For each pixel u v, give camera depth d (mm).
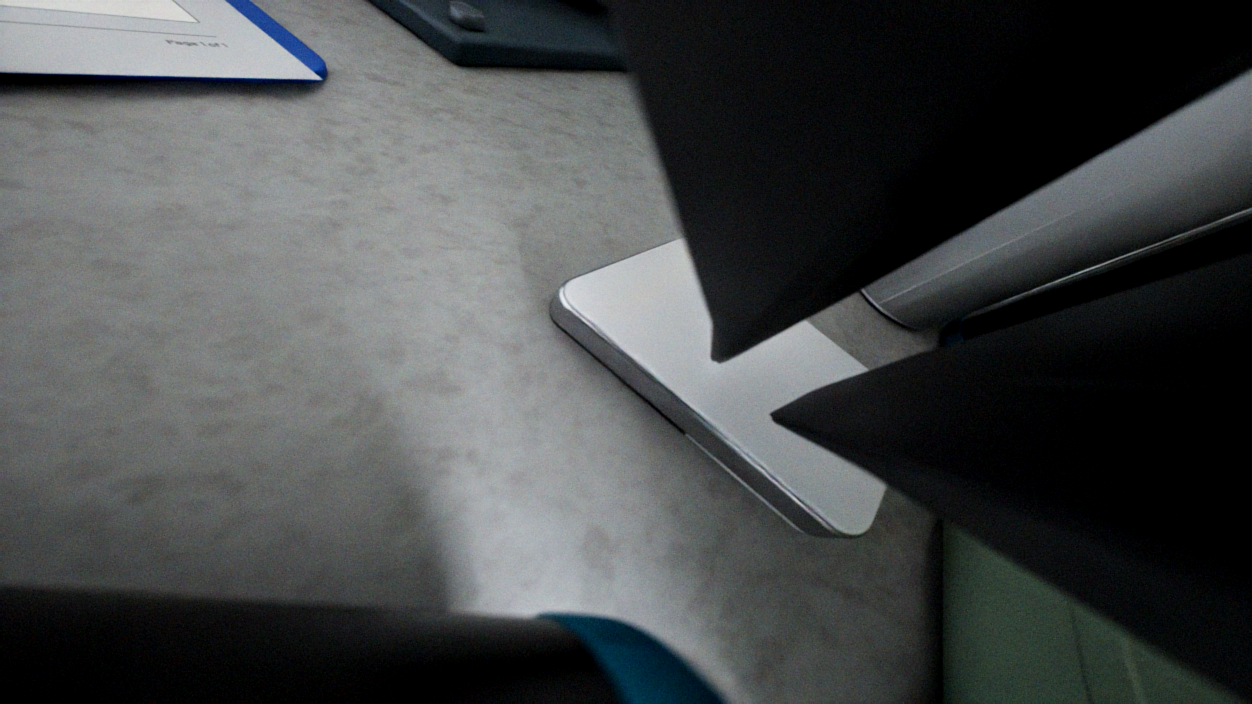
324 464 67
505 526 72
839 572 92
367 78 134
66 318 65
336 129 114
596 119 181
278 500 62
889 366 68
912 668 86
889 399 54
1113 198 115
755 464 86
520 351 94
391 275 93
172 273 75
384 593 60
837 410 60
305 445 68
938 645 91
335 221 96
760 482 88
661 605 74
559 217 130
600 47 206
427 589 63
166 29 105
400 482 70
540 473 80
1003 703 70
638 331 94
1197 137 102
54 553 51
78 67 88
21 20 90
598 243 129
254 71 109
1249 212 121
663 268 112
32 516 52
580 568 73
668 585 77
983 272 144
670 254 118
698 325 104
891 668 84
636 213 148
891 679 82
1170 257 126
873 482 95
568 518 77
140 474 58
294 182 98
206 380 68
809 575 89
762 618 80
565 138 161
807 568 90
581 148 161
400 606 60
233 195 90
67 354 63
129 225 77
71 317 66
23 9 92
